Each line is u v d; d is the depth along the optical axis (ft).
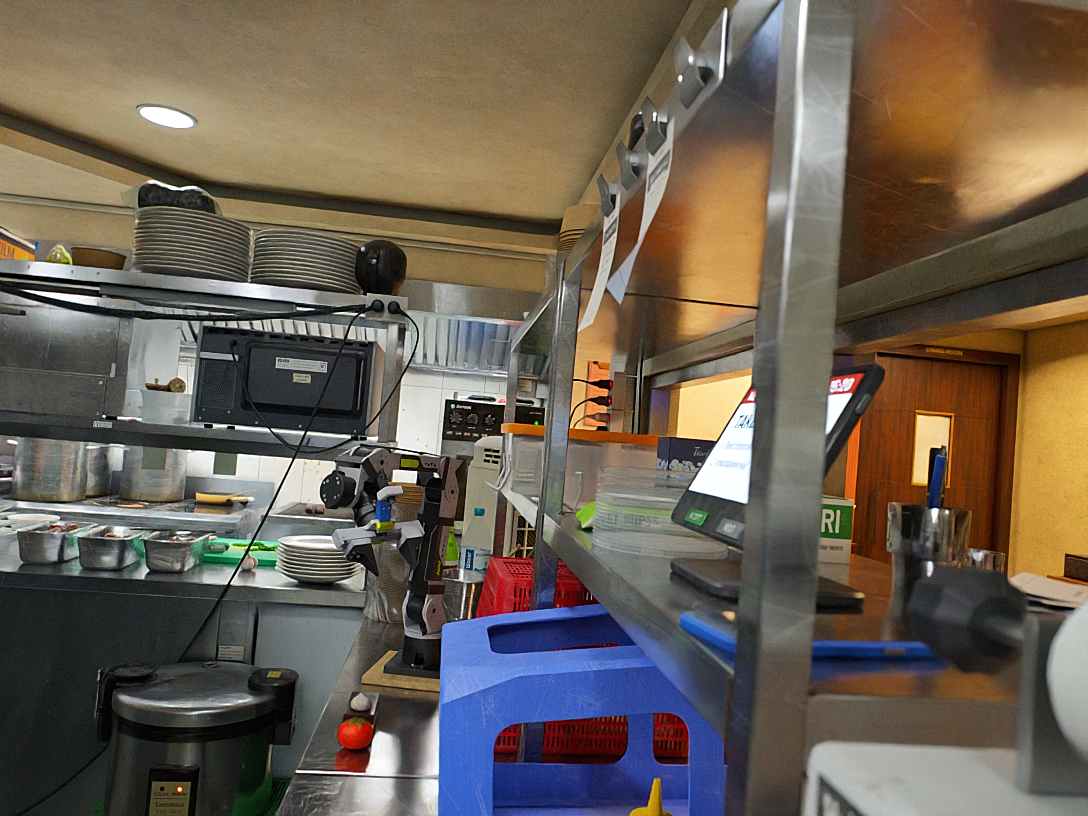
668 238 3.095
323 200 12.358
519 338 6.678
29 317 7.523
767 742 1.267
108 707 6.485
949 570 1.073
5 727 7.286
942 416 15.577
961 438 15.550
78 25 7.347
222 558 8.607
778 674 1.273
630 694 2.970
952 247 3.155
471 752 2.936
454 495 5.832
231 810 6.334
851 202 2.492
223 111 9.139
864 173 2.237
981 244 2.979
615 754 4.571
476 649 3.248
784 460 1.286
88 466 13.007
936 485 2.448
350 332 14.183
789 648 1.276
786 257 1.300
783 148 1.344
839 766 0.909
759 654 1.272
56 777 7.324
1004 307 2.928
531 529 8.405
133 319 7.641
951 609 1.024
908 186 2.310
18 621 7.328
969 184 2.253
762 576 1.279
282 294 7.784
